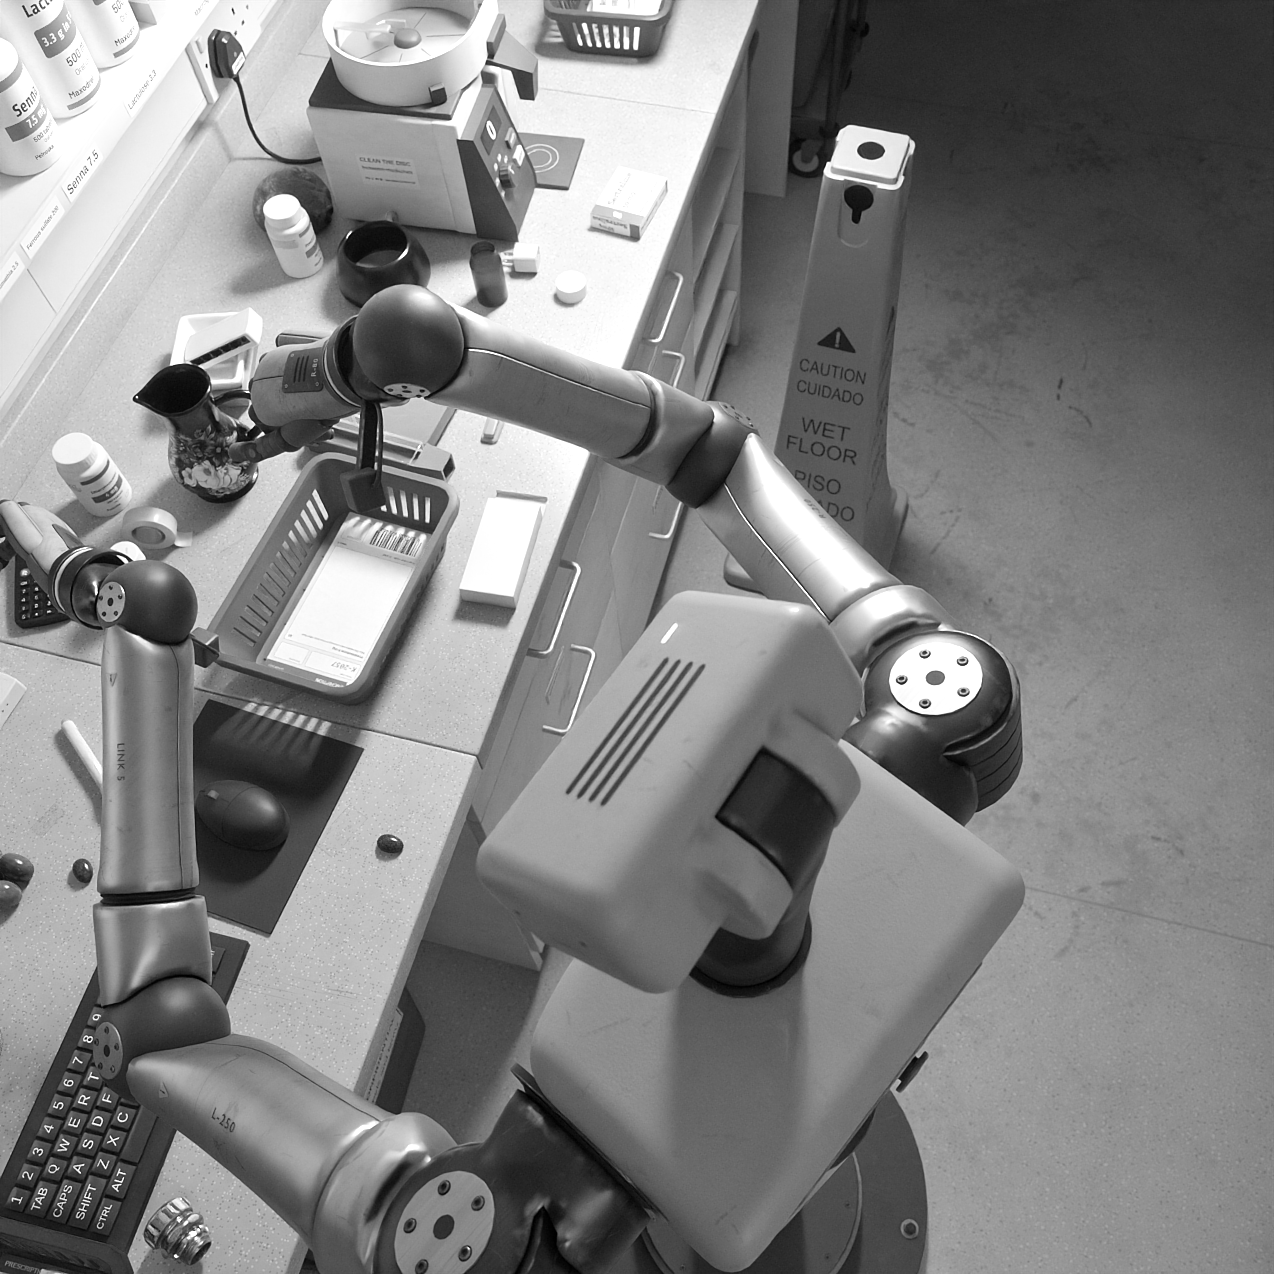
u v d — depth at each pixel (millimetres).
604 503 1652
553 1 1672
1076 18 3164
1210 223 2782
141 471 1382
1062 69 3067
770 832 498
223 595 1295
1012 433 2511
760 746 509
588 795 512
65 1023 1080
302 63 1733
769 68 2597
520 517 1298
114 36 1113
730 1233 608
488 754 1229
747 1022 656
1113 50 3095
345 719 1217
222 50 1481
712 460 1010
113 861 887
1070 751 2159
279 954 1102
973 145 2943
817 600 887
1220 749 2149
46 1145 1011
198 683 1244
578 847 492
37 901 1137
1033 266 2739
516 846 513
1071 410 2534
